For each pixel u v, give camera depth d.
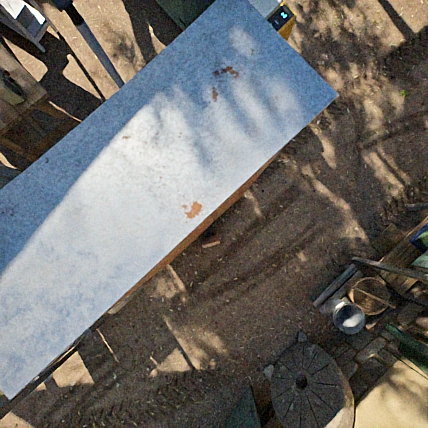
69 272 0.504
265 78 0.530
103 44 2.369
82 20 0.857
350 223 2.267
